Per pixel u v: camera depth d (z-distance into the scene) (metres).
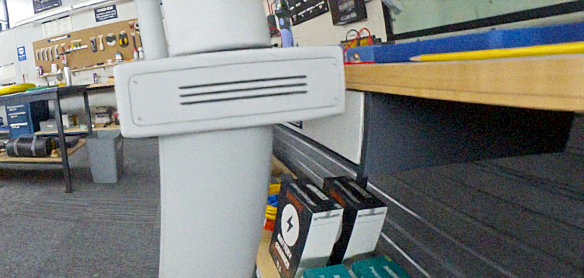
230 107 0.211
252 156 0.232
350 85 0.190
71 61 4.550
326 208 0.394
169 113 0.233
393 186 0.409
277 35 1.059
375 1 0.293
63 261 1.171
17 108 4.435
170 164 0.305
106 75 4.296
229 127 0.217
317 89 0.170
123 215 1.539
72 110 4.748
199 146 0.260
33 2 10.912
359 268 0.267
